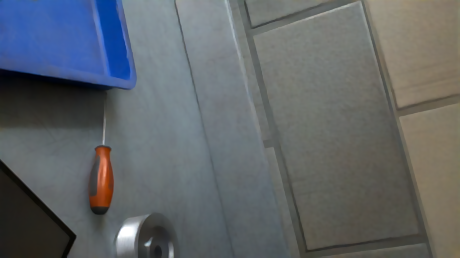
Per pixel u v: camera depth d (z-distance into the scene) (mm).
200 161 745
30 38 440
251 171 759
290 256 747
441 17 674
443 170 673
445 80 672
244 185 764
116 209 506
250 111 760
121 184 526
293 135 756
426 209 682
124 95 580
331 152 733
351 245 723
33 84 435
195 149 738
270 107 773
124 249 475
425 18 682
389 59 700
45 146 429
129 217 524
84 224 452
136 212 540
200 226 686
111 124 538
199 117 786
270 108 773
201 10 793
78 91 496
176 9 813
